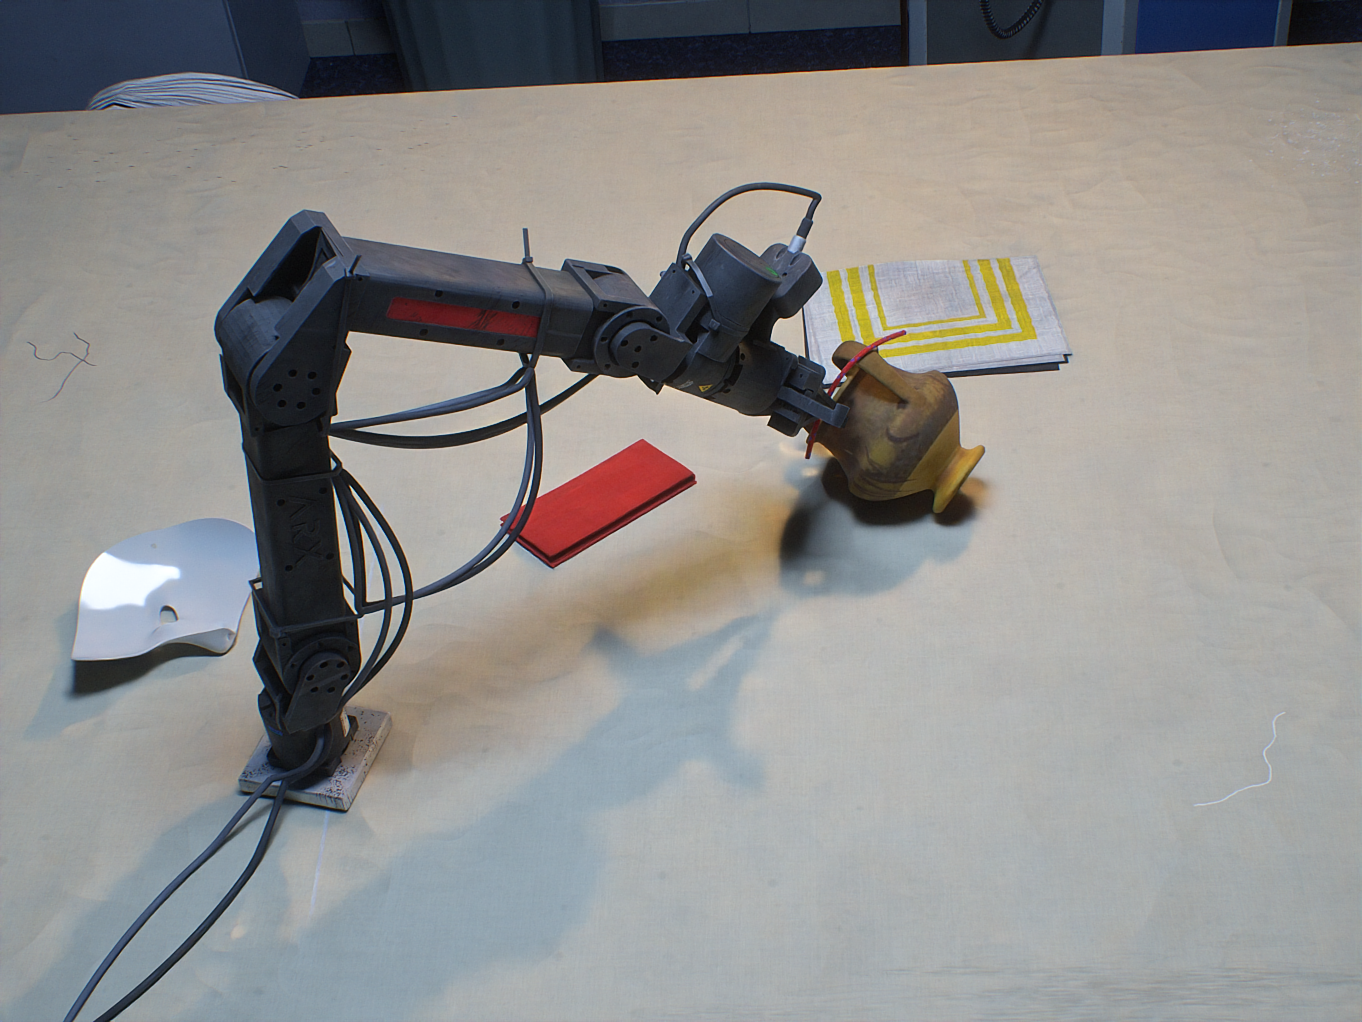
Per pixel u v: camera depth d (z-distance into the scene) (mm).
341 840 1515
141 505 1813
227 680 1646
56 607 1725
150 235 2128
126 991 1432
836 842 1477
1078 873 1440
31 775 1588
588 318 1409
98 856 1523
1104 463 1751
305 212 1324
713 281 1458
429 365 1926
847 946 1410
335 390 1312
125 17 3491
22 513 1818
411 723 1595
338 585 1445
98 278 2078
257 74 3646
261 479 1361
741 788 1520
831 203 2070
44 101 3614
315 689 1480
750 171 2124
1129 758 1511
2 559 1775
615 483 1764
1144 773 1500
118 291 2058
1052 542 1685
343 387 1913
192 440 1874
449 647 1652
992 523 1708
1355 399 1785
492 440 1838
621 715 1583
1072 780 1501
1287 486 1712
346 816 1532
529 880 1473
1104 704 1552
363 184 2165
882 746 1539
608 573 1700
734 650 1625
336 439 1858
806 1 3894
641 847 1487
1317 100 2135
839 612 1646
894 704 1569
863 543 1703
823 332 1908
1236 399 1798
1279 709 1534
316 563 1422
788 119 2192
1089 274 1947
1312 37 3770
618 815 1511
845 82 2237
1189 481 1726
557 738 1571
